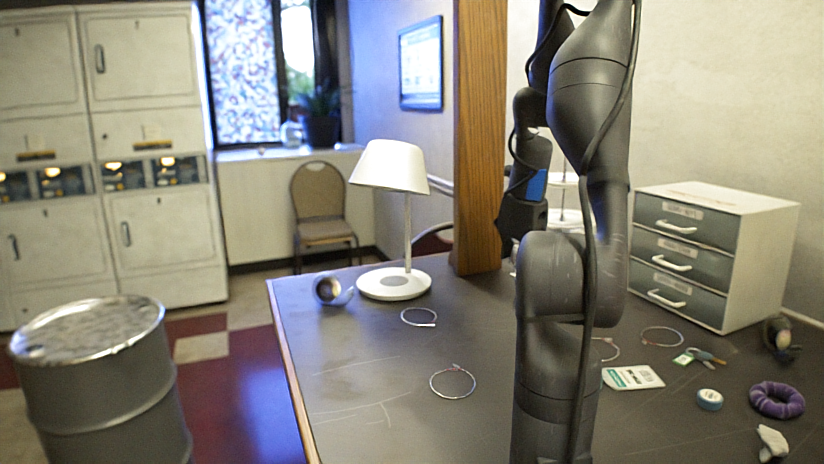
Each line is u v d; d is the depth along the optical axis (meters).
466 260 1.228
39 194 2.675
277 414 2.100
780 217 0.865
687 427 0.643
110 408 1.268
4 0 3.197
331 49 4.362
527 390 0.482
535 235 0.469
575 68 0.485
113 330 1.395
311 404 0.737
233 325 2.955
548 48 0.687
